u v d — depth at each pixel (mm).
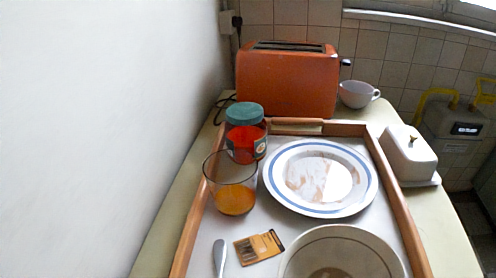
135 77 317
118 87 282
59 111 192
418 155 407
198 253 303
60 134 195
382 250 230
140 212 342
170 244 344
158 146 399
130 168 318
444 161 1082
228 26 709
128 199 312
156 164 394
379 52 805
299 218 348
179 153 488
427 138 877
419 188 412
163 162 419
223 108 678
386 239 303
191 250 304
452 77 802
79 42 205
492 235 923
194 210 334
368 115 645
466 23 735
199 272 279
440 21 717
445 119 764
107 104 264
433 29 705
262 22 803
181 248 282
